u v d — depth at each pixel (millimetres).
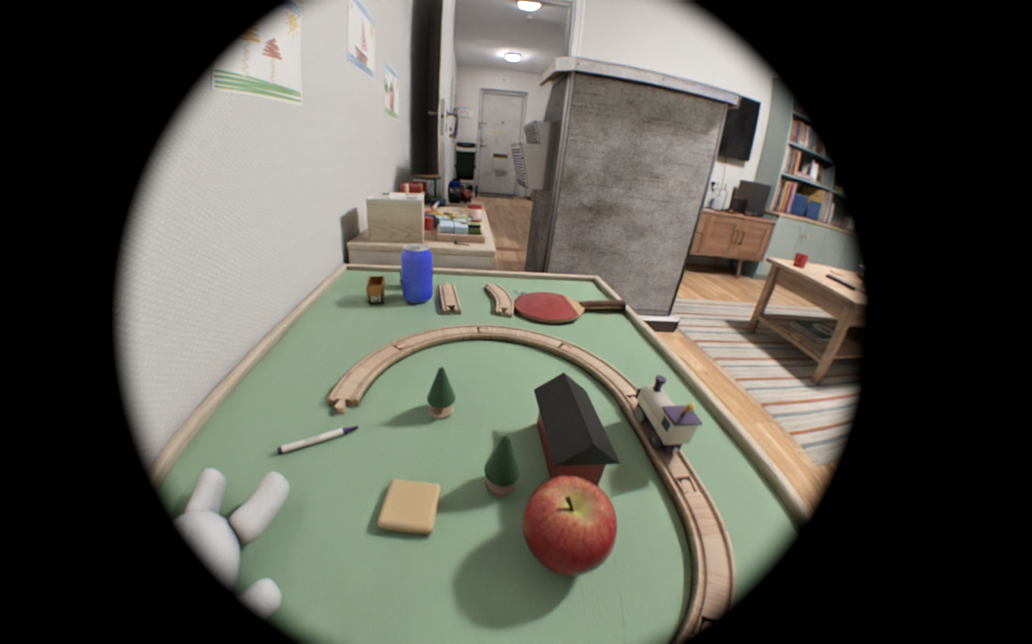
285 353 521
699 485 336
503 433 407
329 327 607
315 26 606
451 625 221
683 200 1521
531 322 685
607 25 2289
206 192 389
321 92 696
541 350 588
